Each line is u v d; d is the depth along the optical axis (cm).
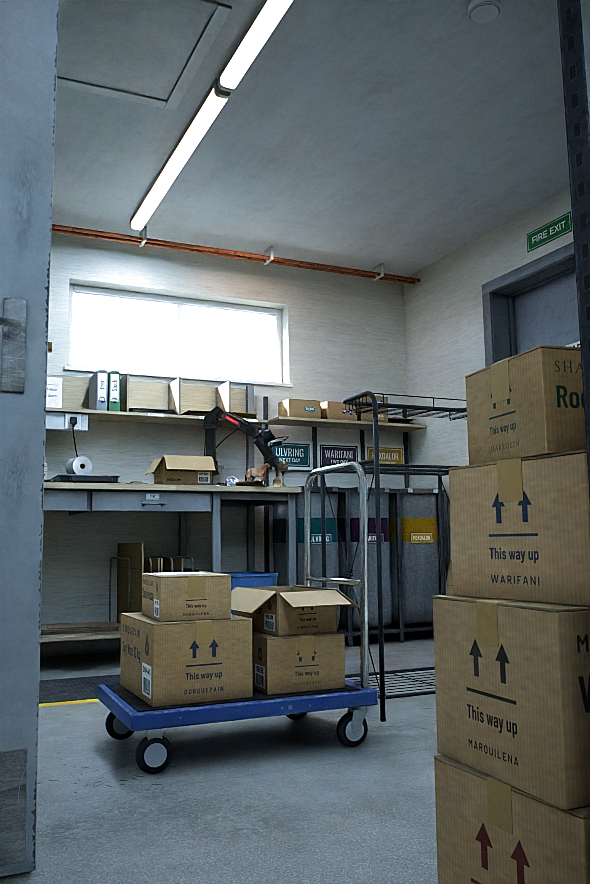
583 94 92.6
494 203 428.3
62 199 416.6
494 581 113.2
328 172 390.2
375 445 273.1
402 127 348.0
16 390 150.2
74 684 335.6
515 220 445.2
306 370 511.9
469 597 117.3
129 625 235.2
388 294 545.7
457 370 490.2
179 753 225.3
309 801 182.2
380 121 342.8
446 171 390.3
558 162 381.7
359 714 230.6
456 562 120.8
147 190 407.6
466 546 118.9
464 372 483.6
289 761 215.9
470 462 123.9
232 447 484.1
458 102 328.2
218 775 203.5
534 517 107.0
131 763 215.4
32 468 150.3
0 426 148.6
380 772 204.4
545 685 97.4
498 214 442.9
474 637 111.9
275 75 307.7
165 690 210.7
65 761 217.8
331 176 394.6
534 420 107.3
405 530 478.9
